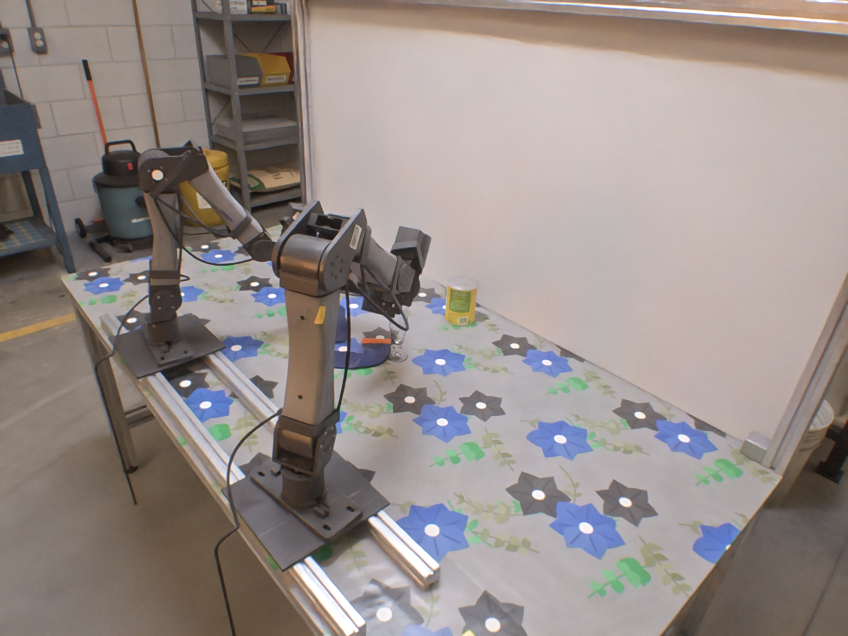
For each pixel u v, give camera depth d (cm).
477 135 136.1
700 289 106.6
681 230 105.9
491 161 135.3
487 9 122.9
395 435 107.1
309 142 189.7
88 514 175.6
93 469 192.1
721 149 96.2
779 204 92.1
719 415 111.3
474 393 119.4
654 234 110.1
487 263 146.8
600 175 115.0
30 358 246.4
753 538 178.2
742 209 96.6
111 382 174.0
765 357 101.2
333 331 77.9
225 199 112.7
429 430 108.7
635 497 95.9
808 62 83.2
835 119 82.9
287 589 79.2
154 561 162.4
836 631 151.5
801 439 97.4
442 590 79.4
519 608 77.5
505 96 126.5
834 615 155.6
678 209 105.1
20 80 321.8
